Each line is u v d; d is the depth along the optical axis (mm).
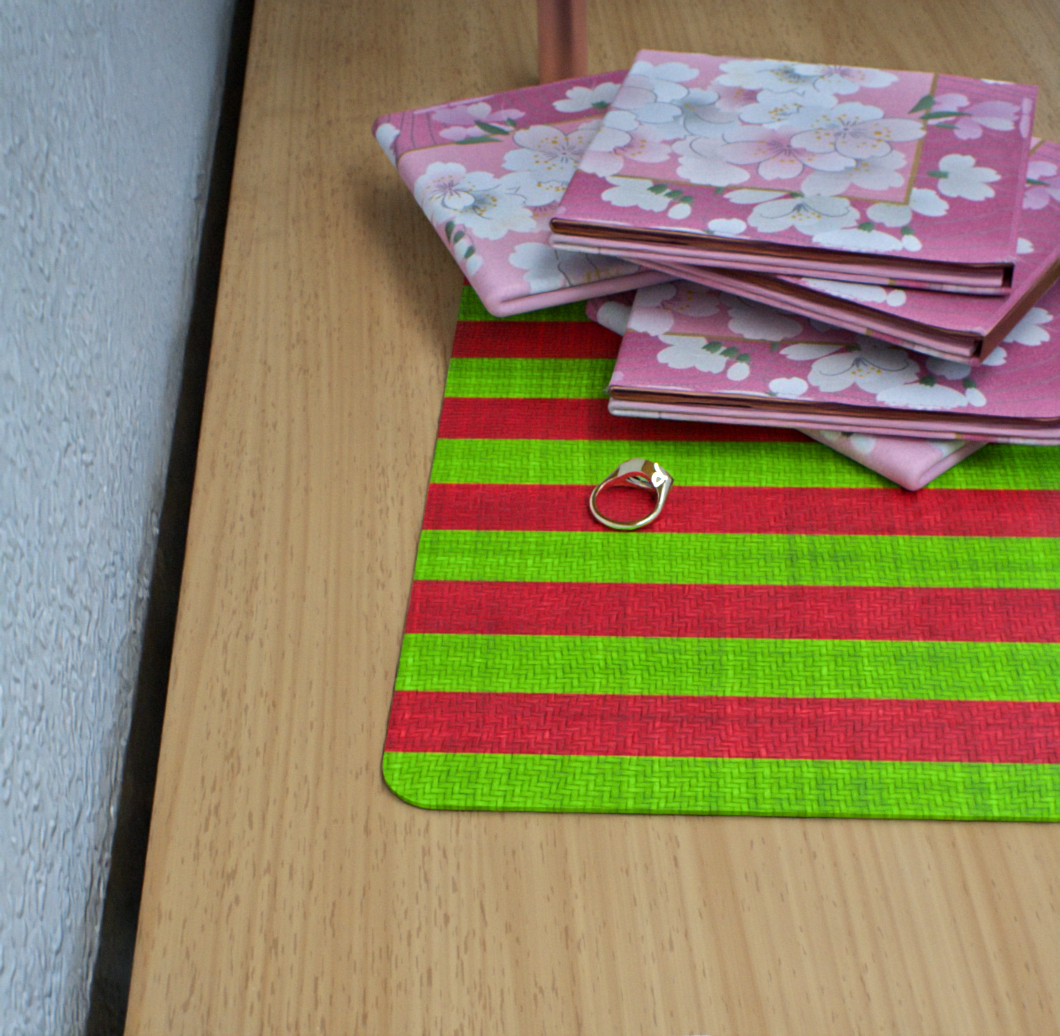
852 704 401
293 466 475
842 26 670
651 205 469
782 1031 340
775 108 509
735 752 391
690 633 420
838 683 406
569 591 432
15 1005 328
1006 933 356
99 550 425
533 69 648
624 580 434
